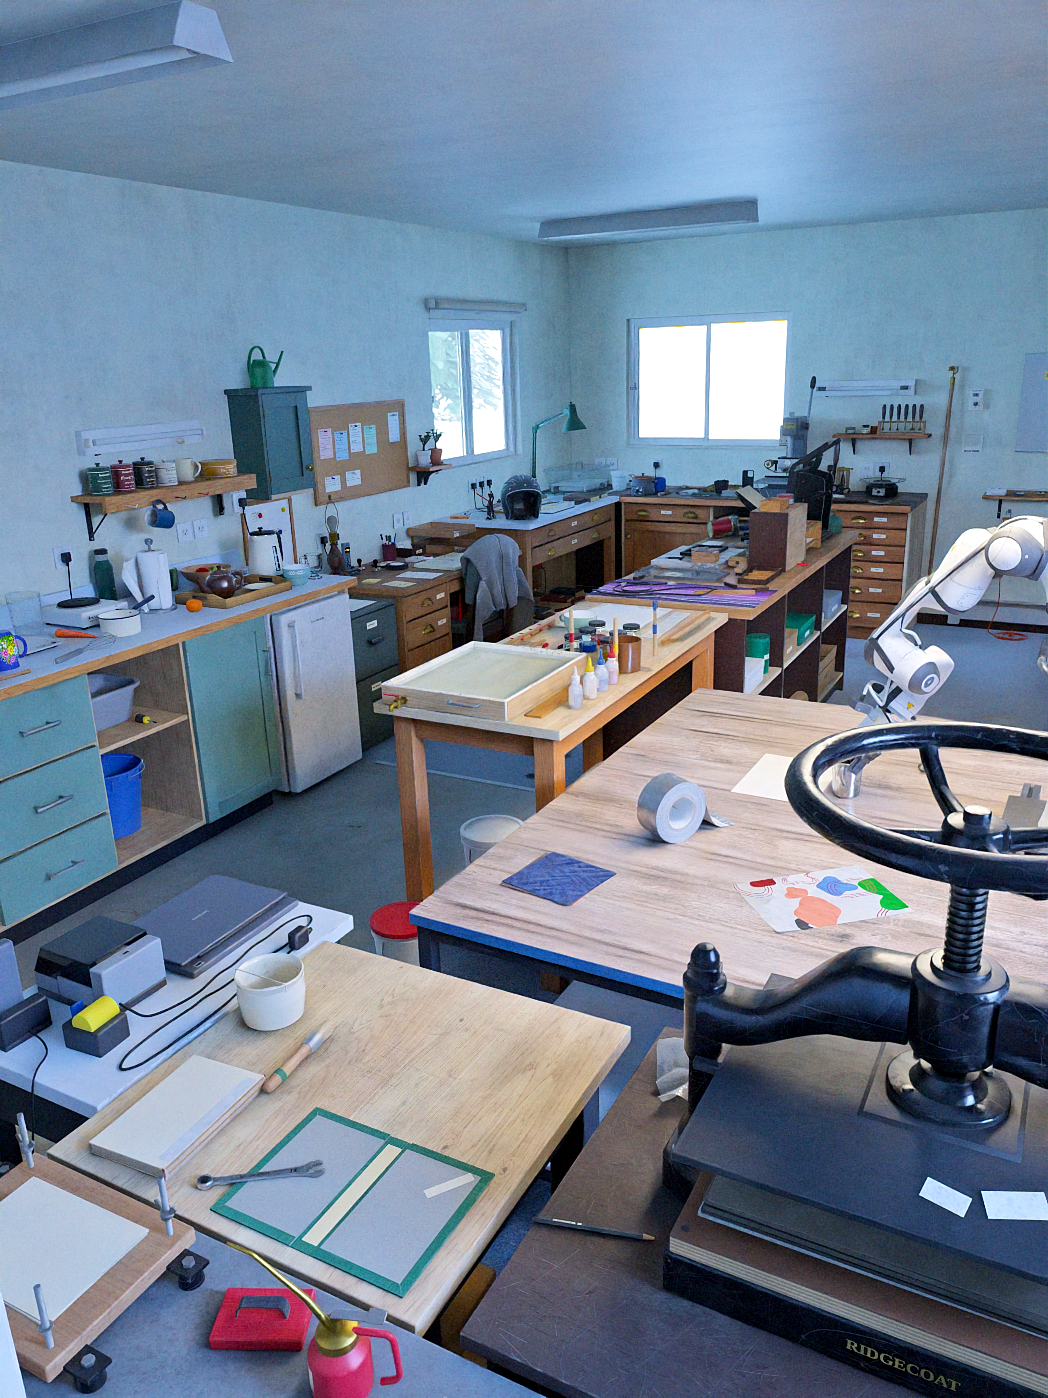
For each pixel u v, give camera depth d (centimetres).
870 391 692.1
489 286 677.6
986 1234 105.0
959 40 268.9
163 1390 116.2
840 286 686.2
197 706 405.5
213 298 475.3
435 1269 130.4
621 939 204.4
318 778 472.7
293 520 537.0
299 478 511.5
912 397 684.8
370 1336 112.9
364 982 191.1
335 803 460.5
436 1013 181.3
